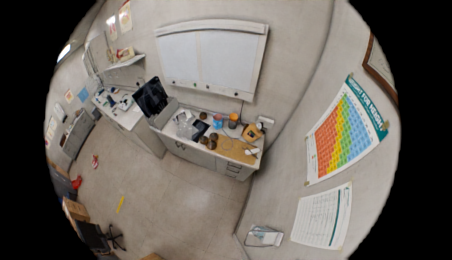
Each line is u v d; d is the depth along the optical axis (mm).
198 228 1103
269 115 947
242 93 805
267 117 974
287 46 472
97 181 1156
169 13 459
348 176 159
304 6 211
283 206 476
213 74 765
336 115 287
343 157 208
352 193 115
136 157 1654
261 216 678
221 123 1058
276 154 963
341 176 191
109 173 1352
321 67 411
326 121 356
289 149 714
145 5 358
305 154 482
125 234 749
